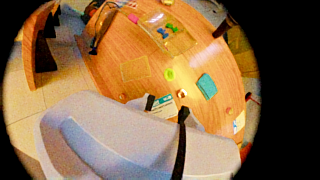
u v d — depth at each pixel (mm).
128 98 344
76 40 358
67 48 289
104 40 326
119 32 280
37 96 114
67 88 223
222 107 159
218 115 172
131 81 317
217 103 171
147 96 94
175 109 261
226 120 148
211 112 190
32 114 84
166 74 244
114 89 368
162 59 241
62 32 283
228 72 121
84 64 352
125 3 204
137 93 319
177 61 219
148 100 89
